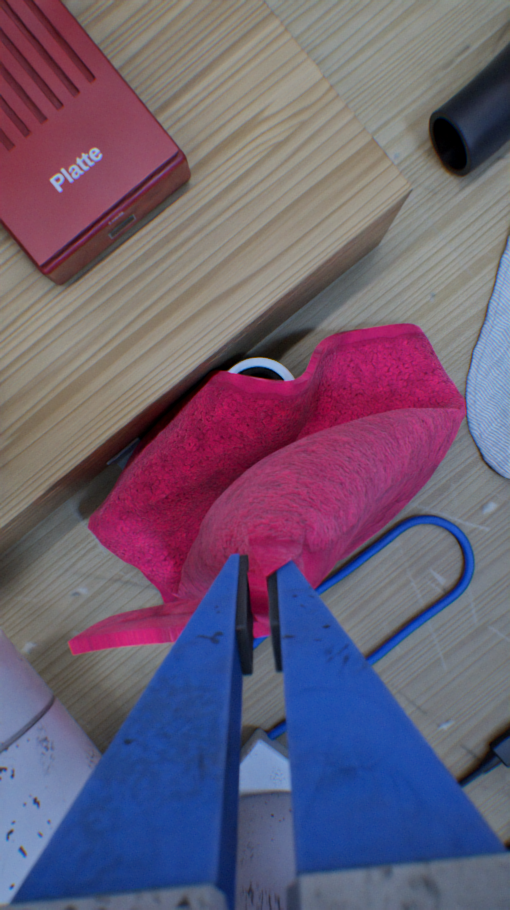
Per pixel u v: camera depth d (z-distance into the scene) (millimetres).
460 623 405
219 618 121
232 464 347
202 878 68
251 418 331
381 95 394
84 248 287
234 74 305
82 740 208
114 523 362
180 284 309
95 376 310
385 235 397
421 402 372
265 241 308
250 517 160
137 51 305
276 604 125
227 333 310
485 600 405
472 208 396
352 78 393
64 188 276
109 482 402
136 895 65
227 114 306
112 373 310
